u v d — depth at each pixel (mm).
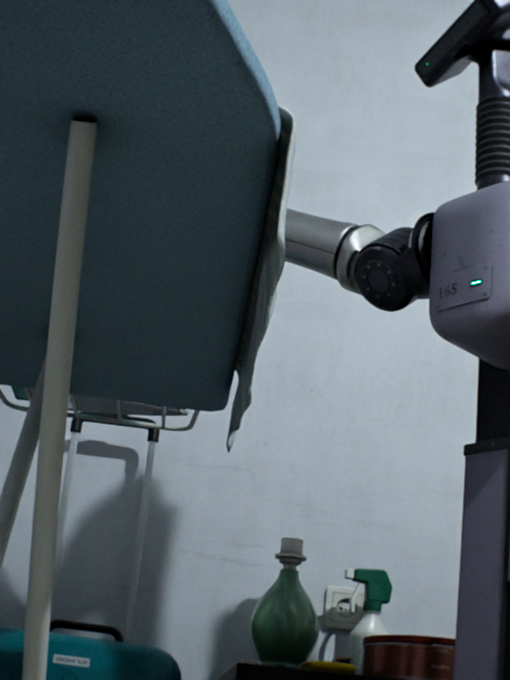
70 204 891
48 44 796
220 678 1972
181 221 1044
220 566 2142
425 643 1730
